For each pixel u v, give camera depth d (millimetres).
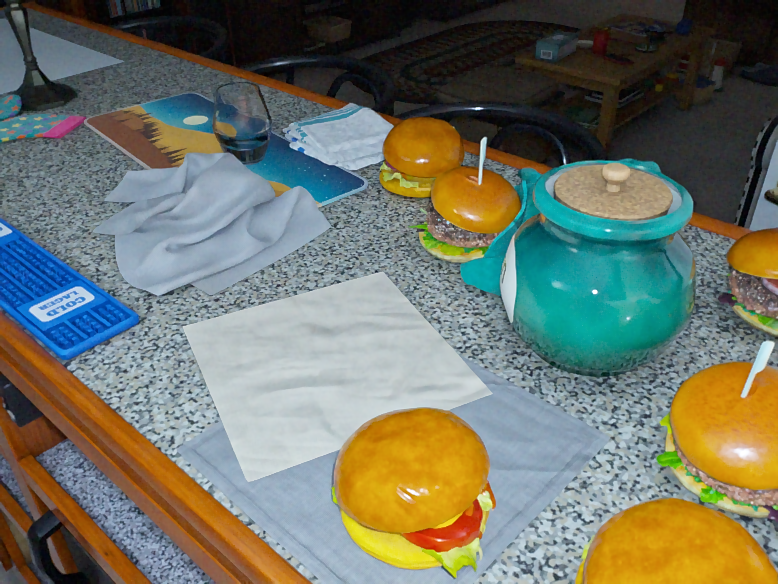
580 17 5867
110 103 1275
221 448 591
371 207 938
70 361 686
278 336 713
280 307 754
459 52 5084
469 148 1084
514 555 505
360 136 1058
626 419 614
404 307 751
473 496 471
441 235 818
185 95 1295
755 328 716
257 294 776
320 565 499
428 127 953
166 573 820
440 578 490
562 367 662
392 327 719
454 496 462
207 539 546
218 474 568
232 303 763
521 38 5359
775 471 483
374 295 770
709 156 3582
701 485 537
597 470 568
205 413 626
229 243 838
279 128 1169
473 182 801
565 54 3480
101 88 1343
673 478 560
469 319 734
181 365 680
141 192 969
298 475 566
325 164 1043
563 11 6038
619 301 582
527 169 895
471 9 6039
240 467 573
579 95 3935
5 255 834
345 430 604
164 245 825
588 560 446
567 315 599
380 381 655
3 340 725
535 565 498
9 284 780
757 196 2452
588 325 594
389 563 491
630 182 623
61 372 668
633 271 584
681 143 3720
